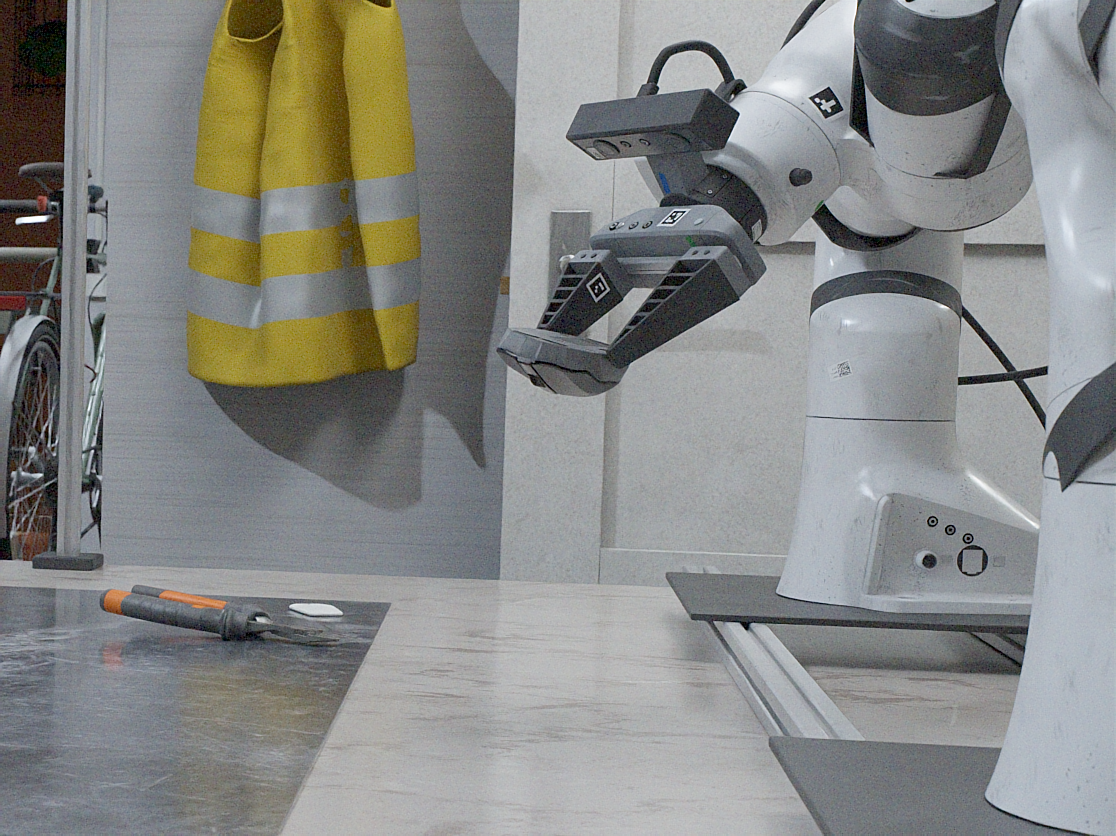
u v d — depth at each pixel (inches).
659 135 53.14
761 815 43.09
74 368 85.35
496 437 104.80
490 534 105.17
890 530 65.51
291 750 48.49
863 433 66.11
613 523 94.56
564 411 94.19
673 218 54.28
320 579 83.77
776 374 92.57
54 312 175.55
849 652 66.54
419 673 60.62
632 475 94.24
